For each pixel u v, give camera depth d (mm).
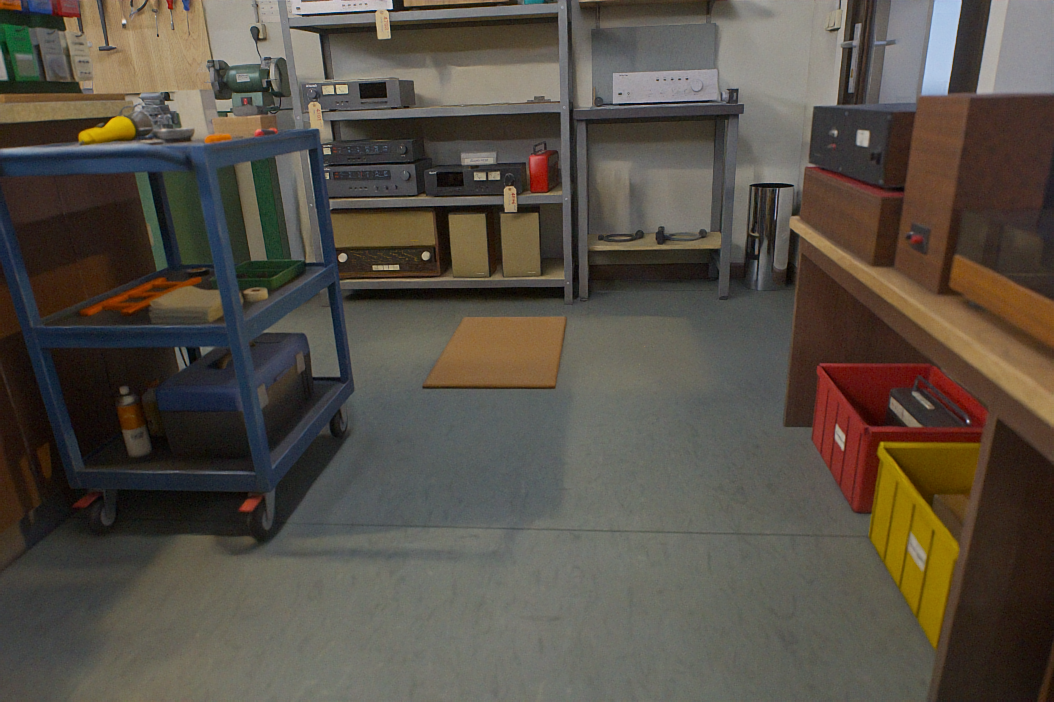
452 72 3367
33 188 1578
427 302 3372
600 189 3495
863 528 1547
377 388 2398
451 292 3526
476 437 2029
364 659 1241
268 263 1893
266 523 1583
